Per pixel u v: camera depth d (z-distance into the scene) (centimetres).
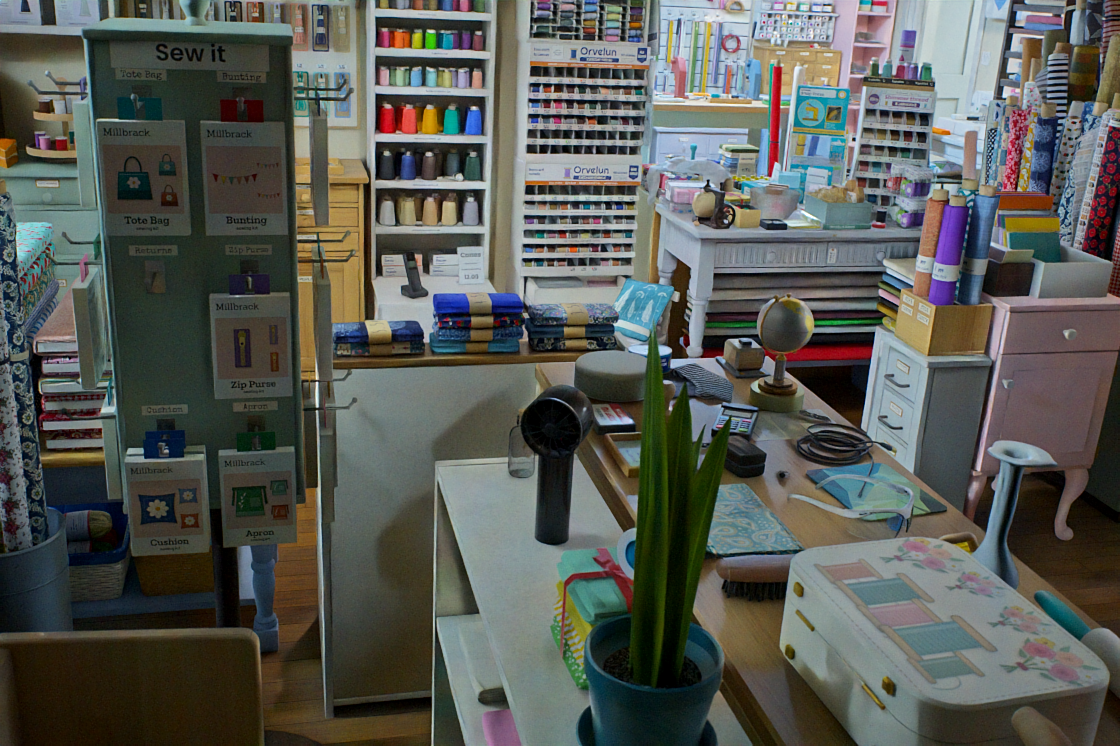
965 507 341.2
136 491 175.1
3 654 119.1
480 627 169.8
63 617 237.3
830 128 484.5
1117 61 401.6
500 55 449.6
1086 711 106.2
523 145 437.8
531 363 233.9
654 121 670.5
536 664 120.8
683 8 872.2
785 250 411.9
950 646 111.0
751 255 409.4
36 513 233.7
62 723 124.0
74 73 415.8
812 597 120.6
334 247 419.7
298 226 414.1
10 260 216.0
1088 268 323.9
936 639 112.1
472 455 237.7
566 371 215.9
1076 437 336.2
